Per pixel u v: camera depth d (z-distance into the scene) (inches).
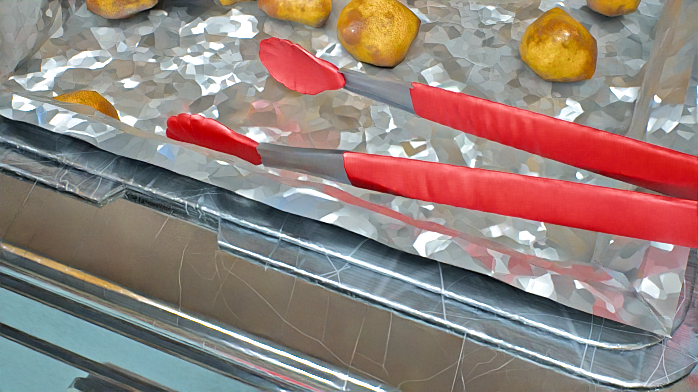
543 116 12.13
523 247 14.25
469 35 17.85
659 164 11.06
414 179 12.23
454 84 16.82
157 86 16.71
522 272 10.60
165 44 17.53
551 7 18.37
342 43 17.06
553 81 16.80
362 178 12.82
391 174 12.41
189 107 16.38
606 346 10.32
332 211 11.18
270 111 16.33
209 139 14.24
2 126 12.59
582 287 10.54
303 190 11.45
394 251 11.19
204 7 18.31
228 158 12.05
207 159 11.81
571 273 10.79
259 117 16.21
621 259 11.05
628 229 10.82
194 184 11.89
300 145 15.79
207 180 11.51
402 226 11.10
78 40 17.58
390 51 16.74
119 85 16.72
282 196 11.39
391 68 17.10
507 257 10.74
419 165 12.04
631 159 11.34
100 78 16.87
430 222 11.50
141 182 11.91
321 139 15.85
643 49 17.52
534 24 16.67
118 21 18.01
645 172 11.31
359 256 11.12
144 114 16.26
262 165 15.37
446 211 14.77
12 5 16.25
